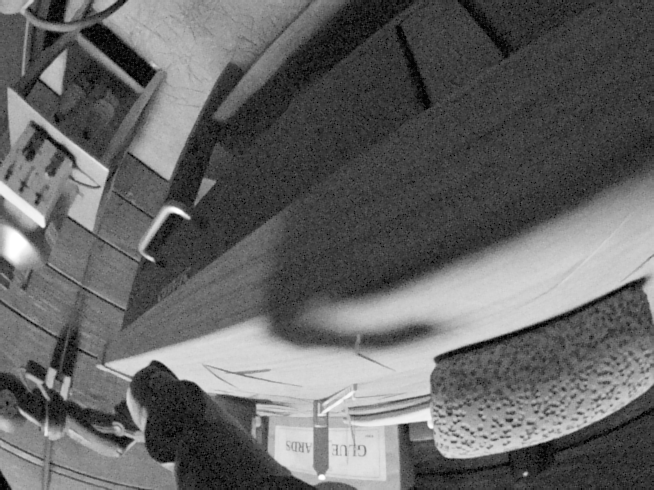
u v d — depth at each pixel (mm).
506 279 60
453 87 117
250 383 170
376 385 165
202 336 99
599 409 63
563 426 67
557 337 85
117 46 762
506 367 89
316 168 153
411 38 158
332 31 587
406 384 170
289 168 175
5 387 140
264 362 115
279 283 79
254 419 260
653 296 112
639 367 60
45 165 464
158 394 51
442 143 61
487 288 62
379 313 70
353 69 178
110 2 645
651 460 194
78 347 674
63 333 641
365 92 154
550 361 81
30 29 417
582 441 316
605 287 75
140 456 688
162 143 1103
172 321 129
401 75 138
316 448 206
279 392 198
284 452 528
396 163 68
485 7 117
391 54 155
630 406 270
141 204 1101
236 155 835
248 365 117
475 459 419
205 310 105
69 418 209
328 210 78
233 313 89
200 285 119
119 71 711
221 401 250
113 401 704
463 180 53
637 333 66
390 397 233
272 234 93
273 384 166
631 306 72
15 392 151
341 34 592
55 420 187
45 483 338
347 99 164
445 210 53
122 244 968
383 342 89
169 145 1114
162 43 794
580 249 53
